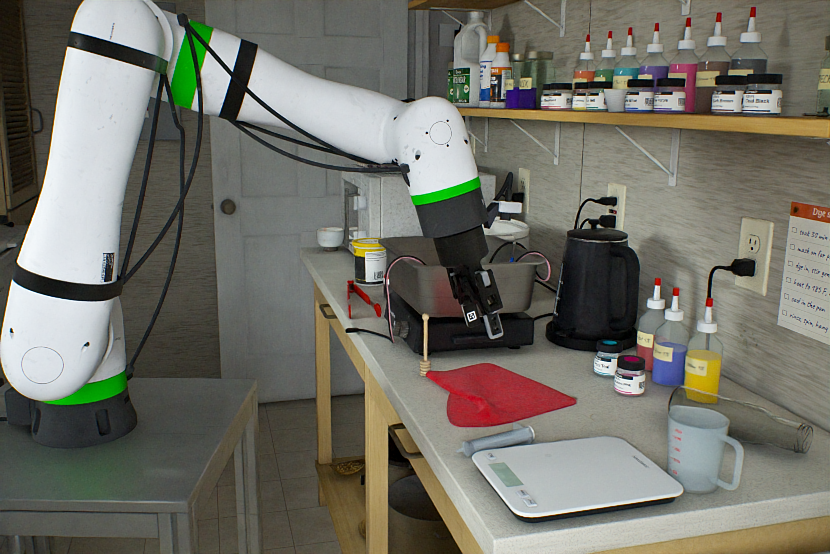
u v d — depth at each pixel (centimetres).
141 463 110.3
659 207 157.5
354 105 117.1
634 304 143.0
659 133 156.2
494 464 97.9
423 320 145.9
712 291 141.9
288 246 346.4
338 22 331.8
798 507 94.8
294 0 325.2
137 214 103.1
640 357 128.3
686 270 149.5
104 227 95.8
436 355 146.6
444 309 141.9
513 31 226.6
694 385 124.6
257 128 121.5
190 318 357.7
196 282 354.9
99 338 99.5
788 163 121.6
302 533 252.2
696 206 145.4
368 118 117.5
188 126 339.4
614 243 147.9
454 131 108.2
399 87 345.1
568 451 101.9
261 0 321.0
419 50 347.0
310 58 331.5
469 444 104.0
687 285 149.4
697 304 146.5
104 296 97.8
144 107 95.9
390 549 204.1
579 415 118.9
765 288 127.8
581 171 189.4
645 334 137.9
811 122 88.8
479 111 196.8
